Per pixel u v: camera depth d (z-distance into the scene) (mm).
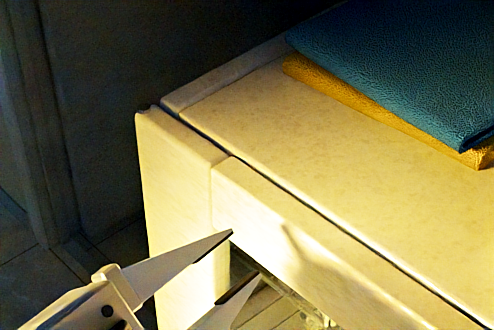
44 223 2120
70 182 2092
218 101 554
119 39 1836
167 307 693
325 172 492
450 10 547
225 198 511
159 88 2002
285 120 531
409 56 514
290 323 737
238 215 509
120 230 2217
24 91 1825
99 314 385
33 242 2222
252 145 517
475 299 412
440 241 442
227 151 524
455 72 498
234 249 639
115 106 1956
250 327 739
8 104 1829
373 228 455
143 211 2260
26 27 1727
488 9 543
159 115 552
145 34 1870
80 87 1858
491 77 492
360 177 485
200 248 441
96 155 2022
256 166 505
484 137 470
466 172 478
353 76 513
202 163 515
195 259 438
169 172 557
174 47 1946
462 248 437
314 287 477
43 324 387
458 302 413
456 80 493
